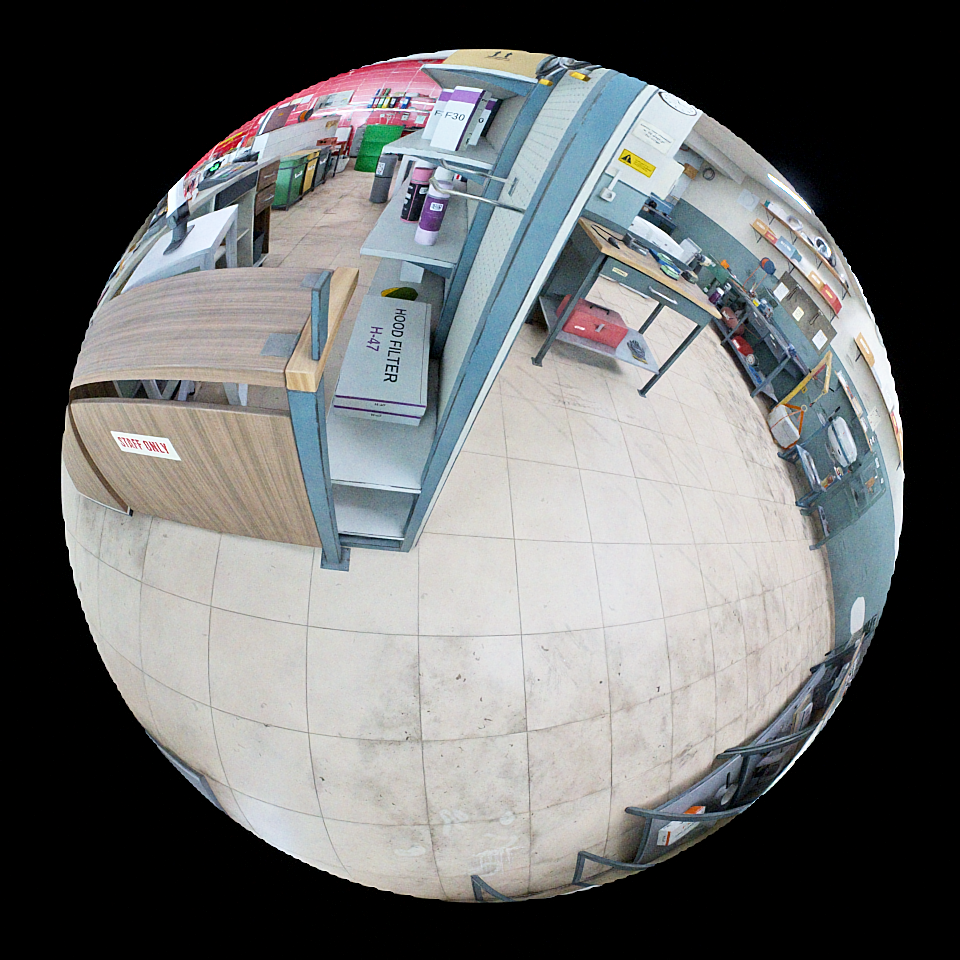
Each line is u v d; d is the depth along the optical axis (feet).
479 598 4.334
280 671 3.091
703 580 5.696
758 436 9.835
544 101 1.305
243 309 1.490
